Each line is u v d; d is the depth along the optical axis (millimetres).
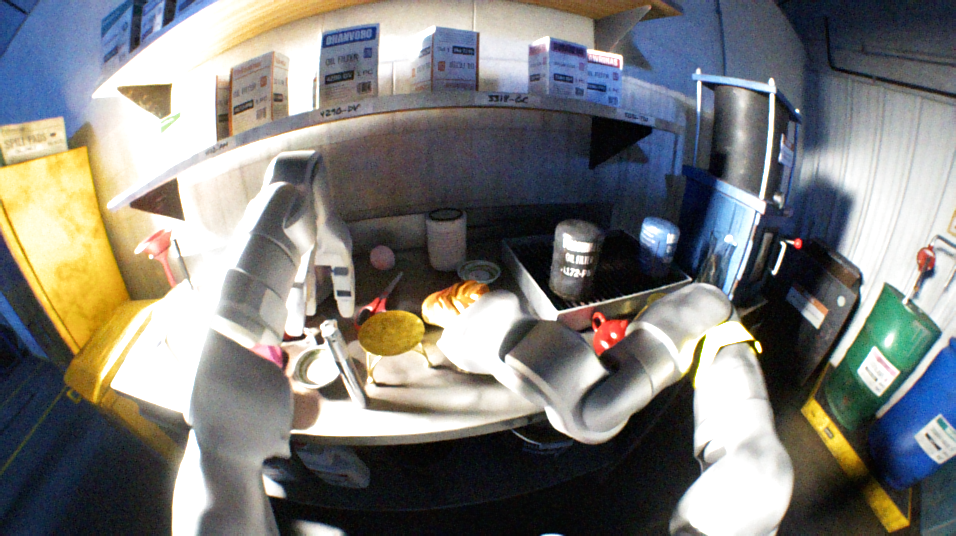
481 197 823
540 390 177
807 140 1055
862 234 652
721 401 131
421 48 449
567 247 501
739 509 58
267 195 159
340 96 374
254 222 144
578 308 496
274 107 358
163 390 237
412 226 781
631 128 612
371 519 747
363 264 729
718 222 652
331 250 278
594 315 505
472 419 365
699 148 905
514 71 659
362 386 352
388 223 759
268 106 339
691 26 615
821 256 898
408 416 362
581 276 516
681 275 609
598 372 182
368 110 378
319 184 206
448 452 881
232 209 615
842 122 598
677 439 1046
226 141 308
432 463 835
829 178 923
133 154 311
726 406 128
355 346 475
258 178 608
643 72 713
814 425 671
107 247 328
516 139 761
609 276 627
